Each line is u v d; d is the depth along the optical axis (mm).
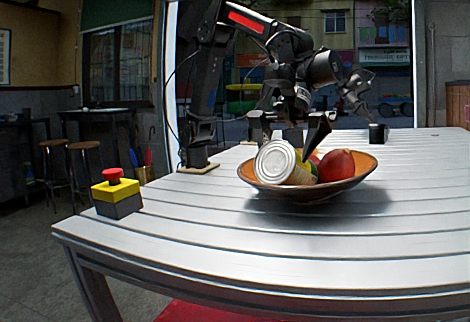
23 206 1291
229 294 244
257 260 288
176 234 313
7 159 1156
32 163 1611
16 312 494
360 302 250
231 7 548
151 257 246
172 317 860
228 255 289
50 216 1309
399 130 1363
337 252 322
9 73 1376
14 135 1243
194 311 944
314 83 507
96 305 247
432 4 2237
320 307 259
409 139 1119
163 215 362
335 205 474
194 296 253
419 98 2208
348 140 1109
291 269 279
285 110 459
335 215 435
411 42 3624
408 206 469
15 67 1446
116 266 245
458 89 1898
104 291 273
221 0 534
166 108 2138
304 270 279
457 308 270
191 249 285
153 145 2141
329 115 472
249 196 493
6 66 1340
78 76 2035
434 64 2262
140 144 2130
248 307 256
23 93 1548
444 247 331
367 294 254
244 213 416
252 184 384
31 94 1648
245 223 381
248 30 536
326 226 393
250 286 248
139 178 1860
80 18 2001
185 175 581
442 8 2244
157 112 2131
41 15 1705
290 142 700
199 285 242
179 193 465
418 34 2183
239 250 307
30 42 1605
